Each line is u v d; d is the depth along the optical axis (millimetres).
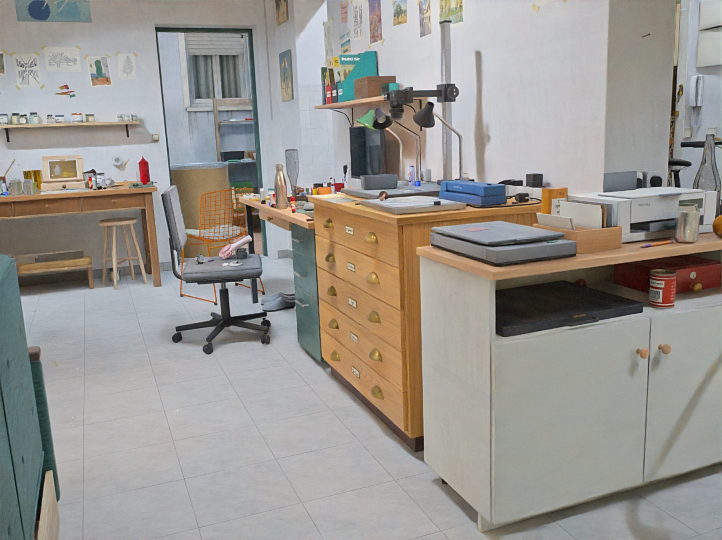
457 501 2168
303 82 5663
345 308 2918
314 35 5629
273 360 3585
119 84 5714
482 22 3008
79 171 5487
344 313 2938
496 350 1817
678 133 5149
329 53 4860
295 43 5587
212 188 6495
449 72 3040
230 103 8235
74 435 2770
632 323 1979
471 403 1959
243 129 8431
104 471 2459
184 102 8112
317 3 5593
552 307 2029
